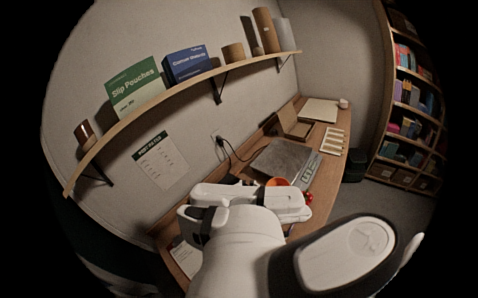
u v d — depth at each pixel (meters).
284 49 0.799
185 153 0.647
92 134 0.199
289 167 0.661
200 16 0.459
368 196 0.952
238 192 0.207
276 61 1.018
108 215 0.307
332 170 0.608
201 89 0.629
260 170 0.705
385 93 0.673
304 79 1.386
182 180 0.660
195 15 0.437
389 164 0.808
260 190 0.202
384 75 0.615
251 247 0.074
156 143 0.515
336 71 1.041
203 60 0.421
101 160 0.306
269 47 0.708
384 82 0.657
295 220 0.147
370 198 0.916
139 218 0.462
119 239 0.755
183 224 0.117
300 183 0.586
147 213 0.504
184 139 0.627
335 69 1.035
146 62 0.274
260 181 0.716
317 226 0.410
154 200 0.538
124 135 0.391
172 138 0.576
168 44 0.420
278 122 1.176
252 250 0.071
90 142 0.187
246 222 0.102
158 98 0.287
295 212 0.162
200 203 0.166
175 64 0.347
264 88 1.012
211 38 0.566
